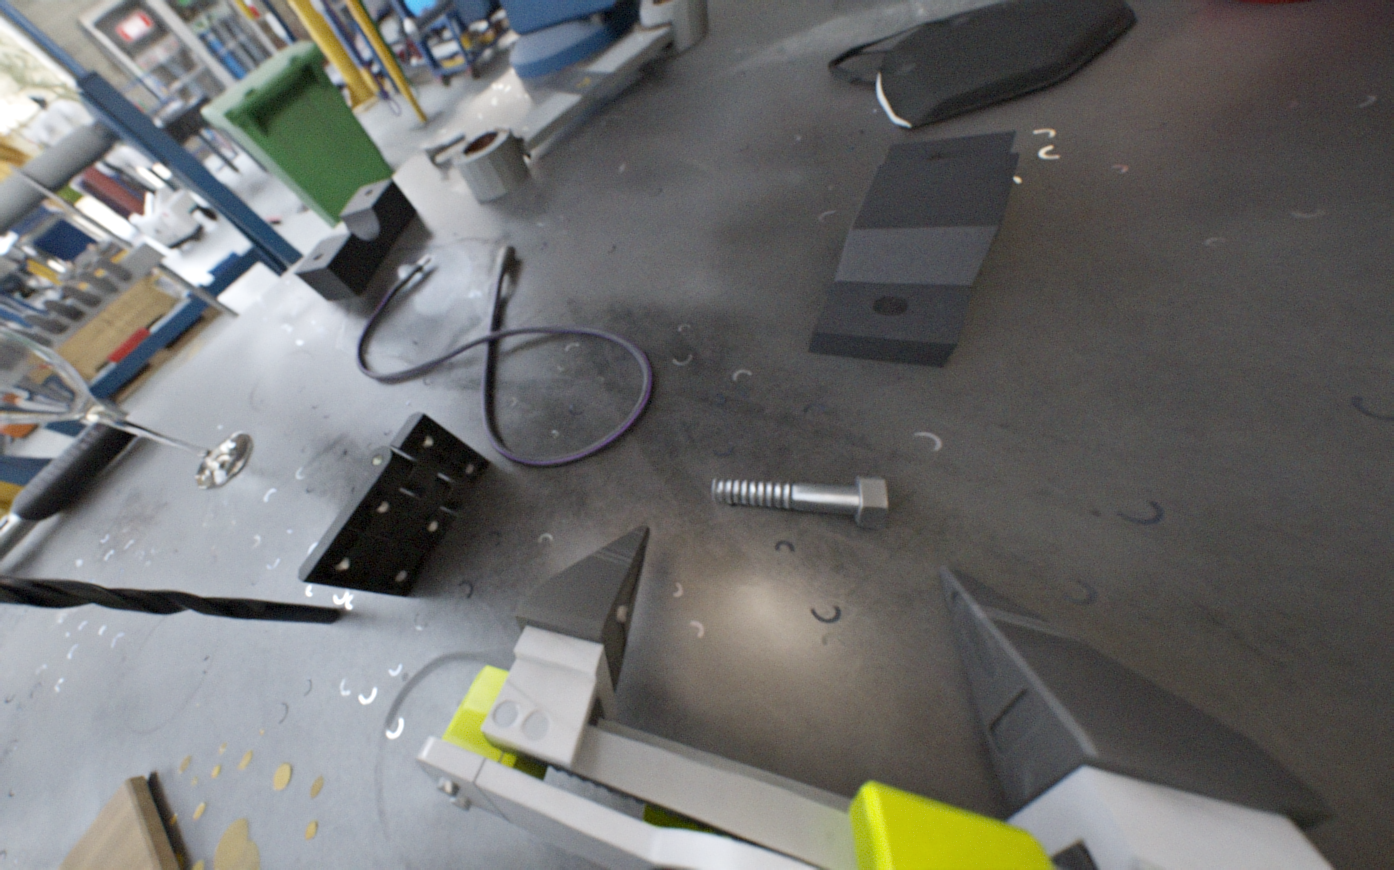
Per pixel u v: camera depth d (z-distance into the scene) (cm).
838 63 30.3
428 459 19.6
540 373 25.7
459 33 422.2
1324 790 9.3
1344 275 13.8
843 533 15.3
